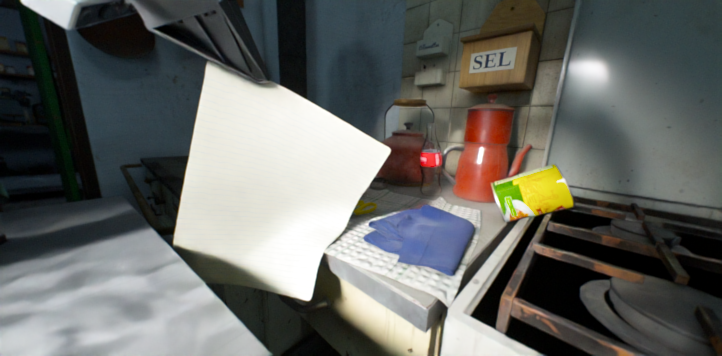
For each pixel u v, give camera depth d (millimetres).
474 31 689
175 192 650
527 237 391
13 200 2787
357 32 981
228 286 558
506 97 659
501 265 304
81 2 176
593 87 500
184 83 1237
